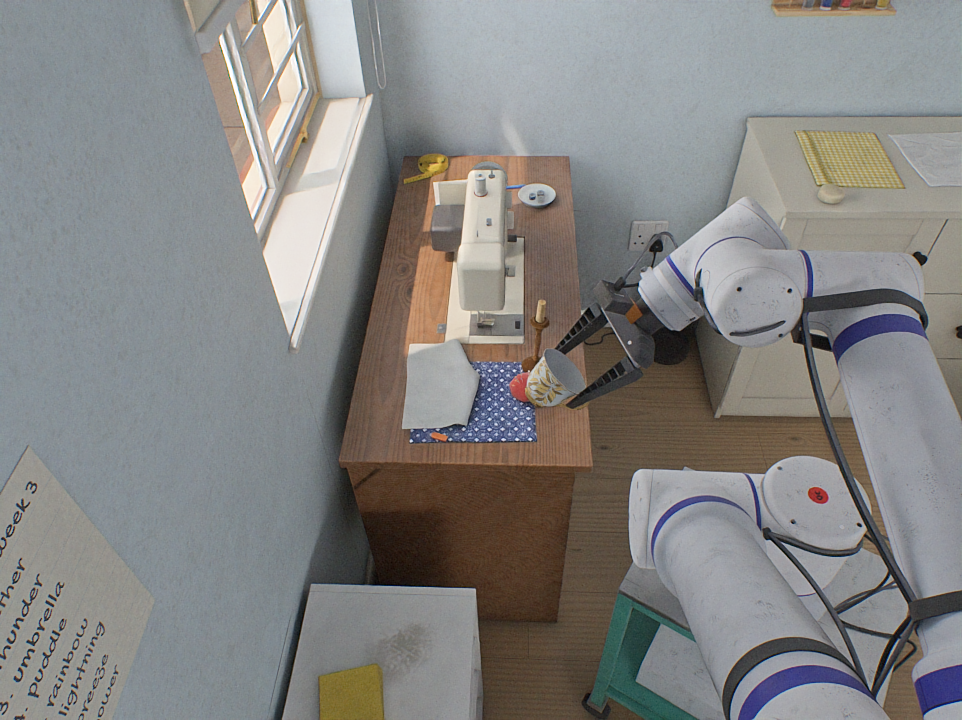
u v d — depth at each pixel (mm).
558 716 1797
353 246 1792
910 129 2012
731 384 2263
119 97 735
